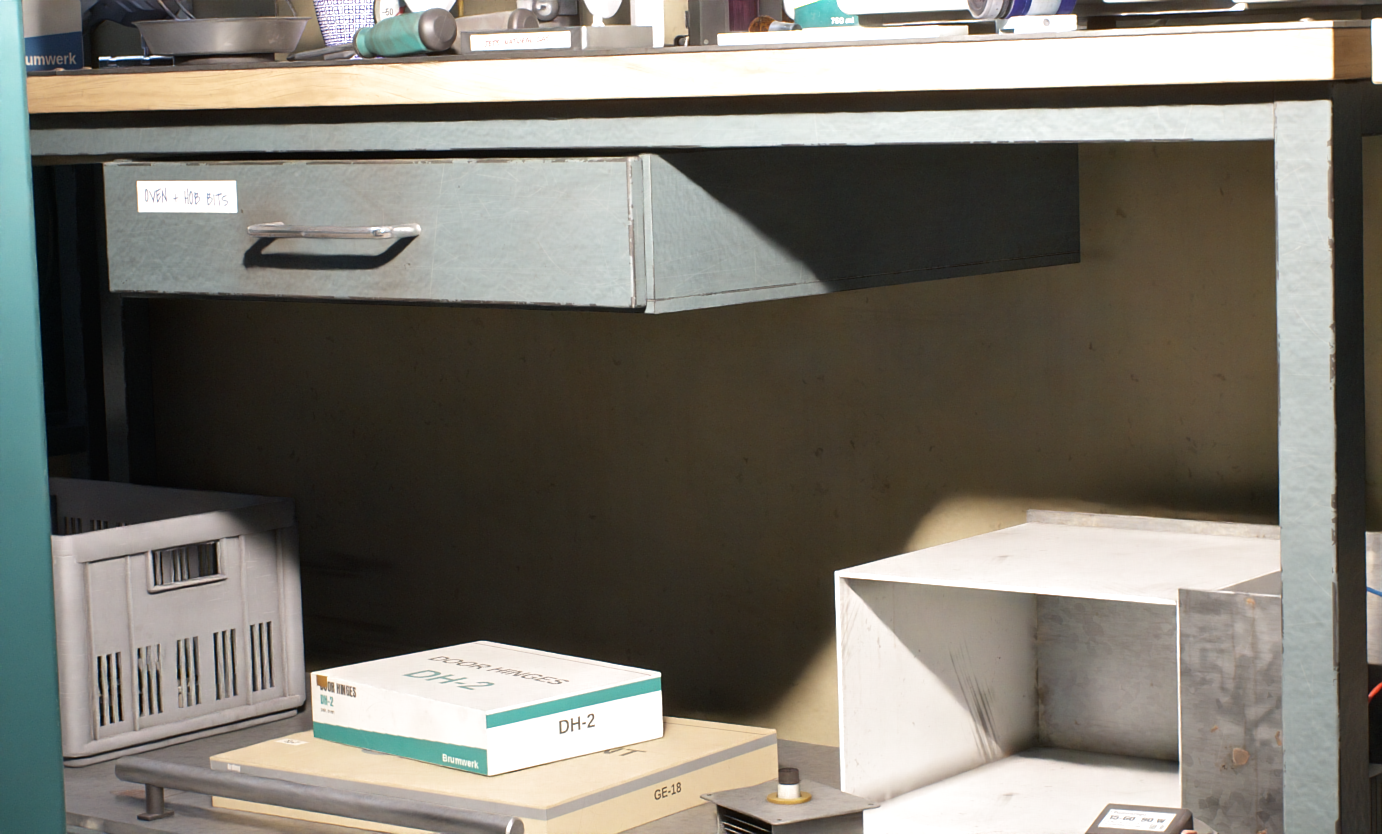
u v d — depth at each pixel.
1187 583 2.408
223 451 3.571
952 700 2.658
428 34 2.421
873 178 2.488
